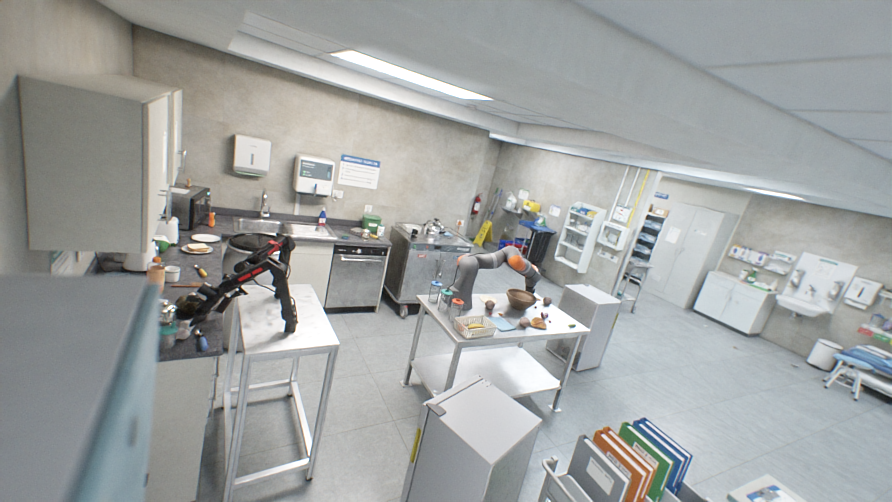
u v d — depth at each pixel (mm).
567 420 3571
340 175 4463
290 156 4158
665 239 8177
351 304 4427
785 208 7055
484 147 5296
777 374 5793
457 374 3389
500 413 2088
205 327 2172
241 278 2067
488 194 9444
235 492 2306
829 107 1448
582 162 7096
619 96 1171
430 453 1998
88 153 1561
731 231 7664
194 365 1980
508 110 3728
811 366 6433
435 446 1972
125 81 2425
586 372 4477
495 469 1813
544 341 4966
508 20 918
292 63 3407
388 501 2436
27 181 1514
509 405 2170
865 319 6228
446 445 1923
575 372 4415
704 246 7570
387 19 913
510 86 1384
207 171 3862
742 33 965
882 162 2278
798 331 6829
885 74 1057
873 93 1217
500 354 3887
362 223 4673
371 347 3935
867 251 6248
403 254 4548
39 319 594
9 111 1377
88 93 1510
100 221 1643
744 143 1578
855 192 2853
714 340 6513
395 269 4721
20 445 414
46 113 1479
